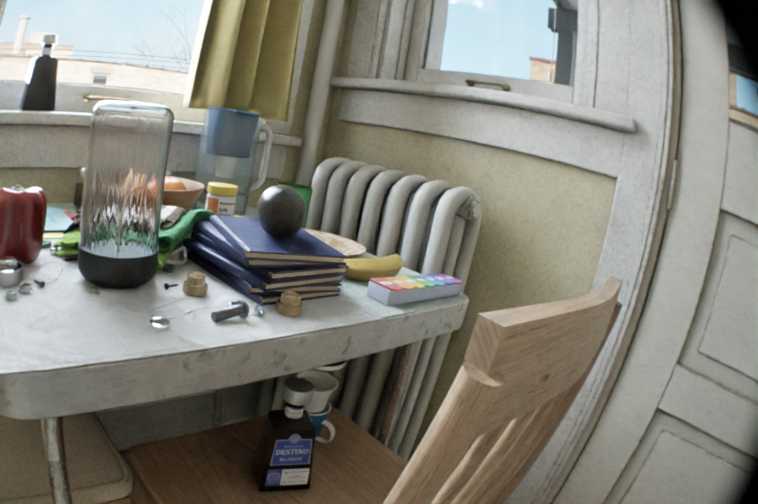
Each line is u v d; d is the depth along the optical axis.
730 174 0.525
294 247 0.574
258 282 0.536
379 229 1.080
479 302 1.018
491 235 0.985
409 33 1.202
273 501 0.615
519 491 0.897
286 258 0.548
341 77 1.311
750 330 0.503
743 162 0.494
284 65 1.053
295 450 0.620
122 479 0.566
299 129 1.314
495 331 0.223
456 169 1.044
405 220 1.016
